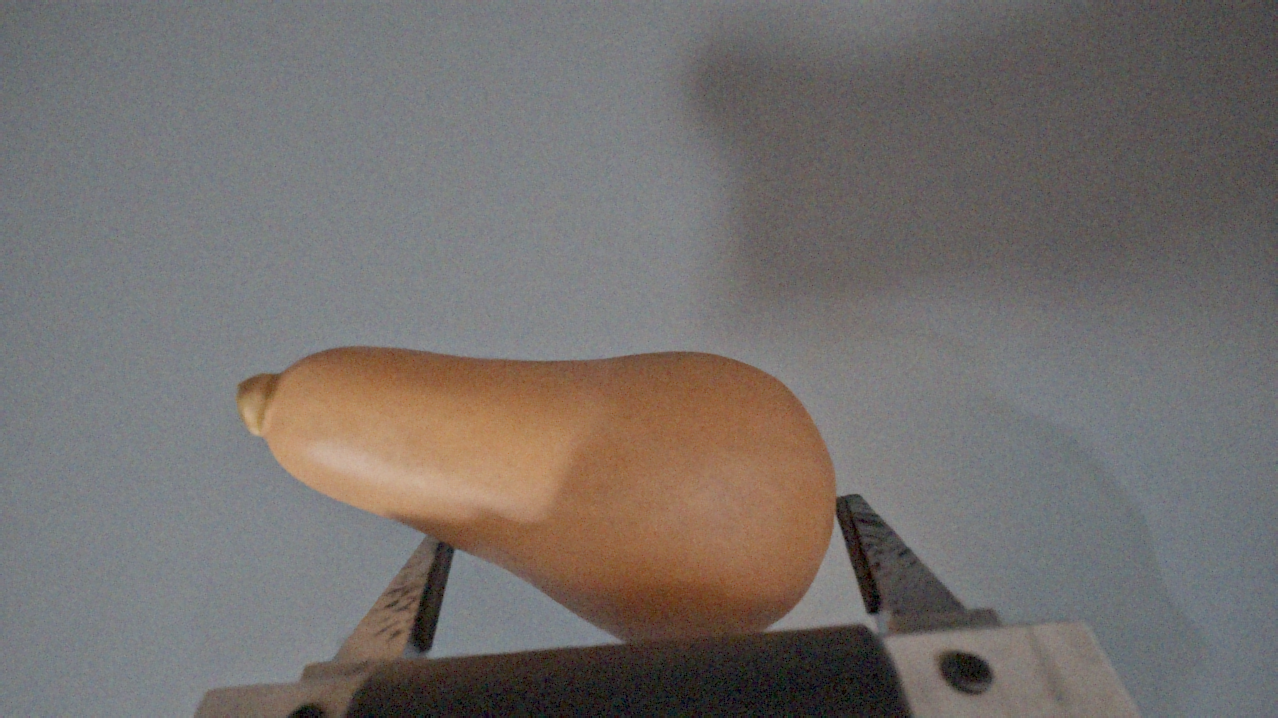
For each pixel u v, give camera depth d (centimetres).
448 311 30.4
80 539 28.4
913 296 30.7
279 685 12.2
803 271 30.9
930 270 30.9
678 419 15.1
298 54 32.9
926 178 31.8
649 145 32.0
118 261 30.8
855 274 30.9
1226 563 28.5
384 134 32.1
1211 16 33.5
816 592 28.2
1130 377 30.0
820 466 15.8
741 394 15.8
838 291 30.7
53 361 29.9
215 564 28.3
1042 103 32.6
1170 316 30.5
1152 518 28.8
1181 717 27.3
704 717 9.0
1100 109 32.5
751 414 15.4
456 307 30.5
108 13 33.3
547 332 30.3
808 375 29.9
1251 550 28.6
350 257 30.9
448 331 30.3
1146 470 29.2
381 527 28.6
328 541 28.5
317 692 12.0
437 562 17.2
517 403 15.2
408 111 32.3
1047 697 10.6
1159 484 29.1
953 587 28.2
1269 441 29.5
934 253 31.1
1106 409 29.7
